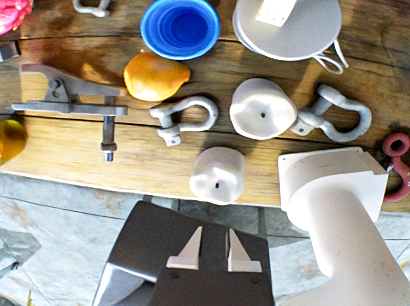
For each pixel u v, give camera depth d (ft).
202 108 1.241
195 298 0.436
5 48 1.095
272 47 0.746
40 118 1.338
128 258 3.089
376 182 1.088
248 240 4.207
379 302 0.580
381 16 0.933
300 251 5.947
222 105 1.225
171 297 0.434
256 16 0.661
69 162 1.476
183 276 0.498
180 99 1.226
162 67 0.968
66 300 9.009
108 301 3.681
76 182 1.554
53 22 1.058
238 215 5.451
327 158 1.226
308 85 1.138
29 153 1.472
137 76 0.958
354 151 1.245
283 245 5.861
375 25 0.959
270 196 1.477
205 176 1.167
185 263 0.558
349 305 0.625
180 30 1.052
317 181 1.109
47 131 1.378
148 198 4.330
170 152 1.380
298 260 6.140
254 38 0.737
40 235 6.622
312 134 1.260
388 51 1.010
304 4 0.668
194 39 1.069
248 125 1.026
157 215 3.979
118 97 1.243
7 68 1.192
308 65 1.091
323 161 1.208
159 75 0.963
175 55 0.880
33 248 7.075
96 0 1.001
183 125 1.230
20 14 0.923
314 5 0.666
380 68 1.056
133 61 0.978
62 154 1.450
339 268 0.751
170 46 0.941
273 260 6.188
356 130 1.187
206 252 3.649
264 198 1.489
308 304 0.733
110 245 6.423
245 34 0.733
